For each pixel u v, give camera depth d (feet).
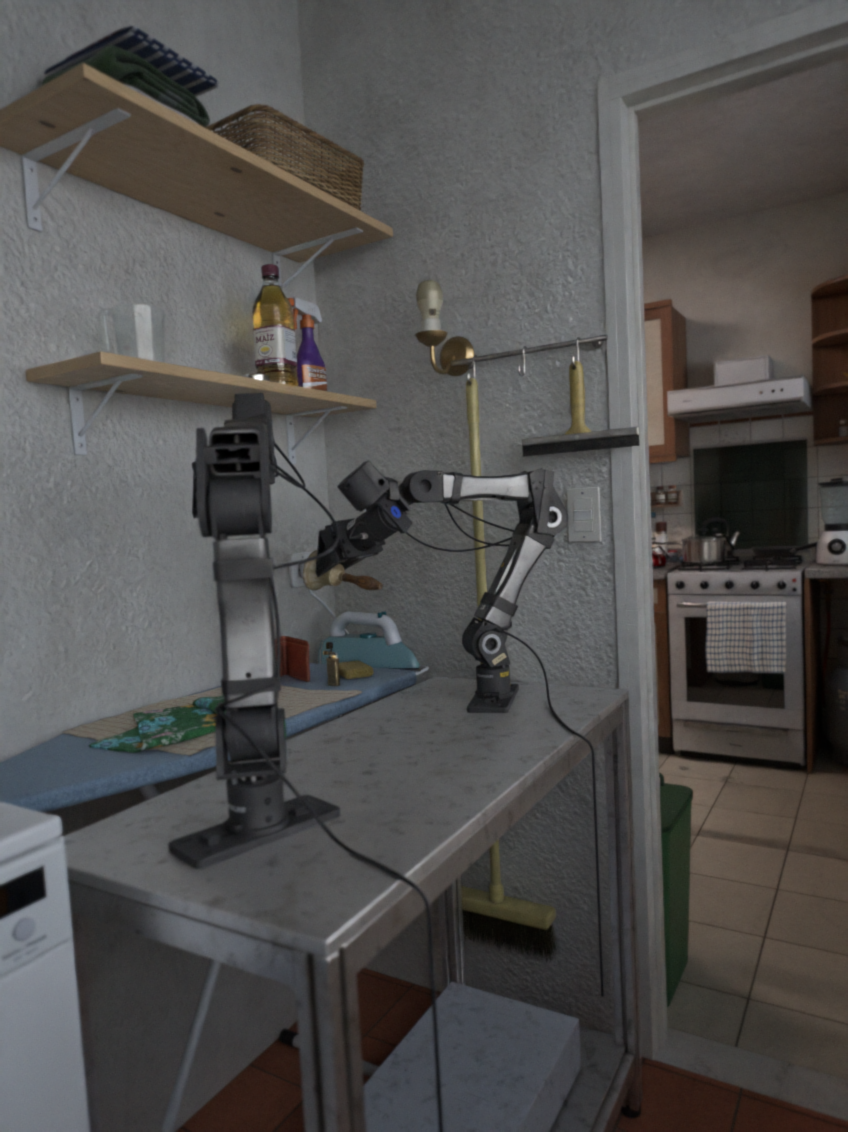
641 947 5.473
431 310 5.410
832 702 11.200
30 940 2.310
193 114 4.397
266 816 2.839
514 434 5.635
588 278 5.252
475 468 5.563
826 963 6.533
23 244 4.249
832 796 10.116
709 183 11.188
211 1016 5.379
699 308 12.997
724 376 12.280
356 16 6.000
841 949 6.721
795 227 12.157
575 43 5.154
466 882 6.201
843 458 12.105
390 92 5.907
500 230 5.548
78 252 4.541
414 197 5.882
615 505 5.281
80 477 4.539
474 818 2.962
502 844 5.998
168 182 4.669
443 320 5.850
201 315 5.359
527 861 5.899
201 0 5.385
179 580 5.170
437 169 5.762
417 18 5.734
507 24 5.383
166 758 3.730
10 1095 2.267
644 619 5.406
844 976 6.344
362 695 4.918
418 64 5.764
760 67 4.736
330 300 6.371
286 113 6.148
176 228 5.175
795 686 10.888
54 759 3.814
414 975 6.555
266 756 2.660
